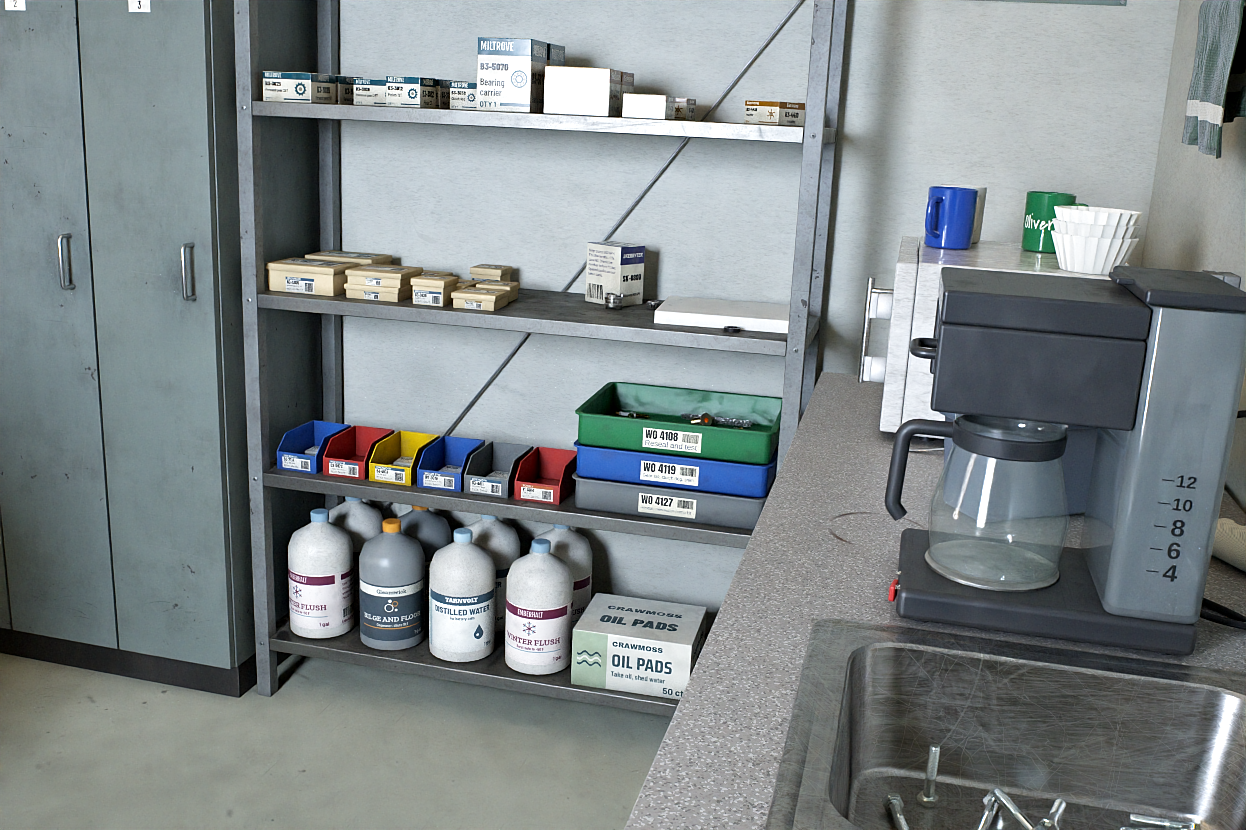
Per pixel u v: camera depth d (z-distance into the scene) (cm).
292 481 256.4
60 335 253.6
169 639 265.8
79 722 255.6
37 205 247.3
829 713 92.6
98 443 257.8
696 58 252.7
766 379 265.8
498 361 280.3
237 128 239.6
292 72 236.5
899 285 168.9
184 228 240.0
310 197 276.1
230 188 243.3
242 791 233.6
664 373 271.2
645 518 241.0
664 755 85.8
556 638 255.4
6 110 243.7
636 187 262.5
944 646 105.6
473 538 271.6
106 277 247.3
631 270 253.2
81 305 250.4
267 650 268.4
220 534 255.6
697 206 260.2
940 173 246.3
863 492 149.9
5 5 237.9
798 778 83.0
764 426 261.1
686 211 261.1
